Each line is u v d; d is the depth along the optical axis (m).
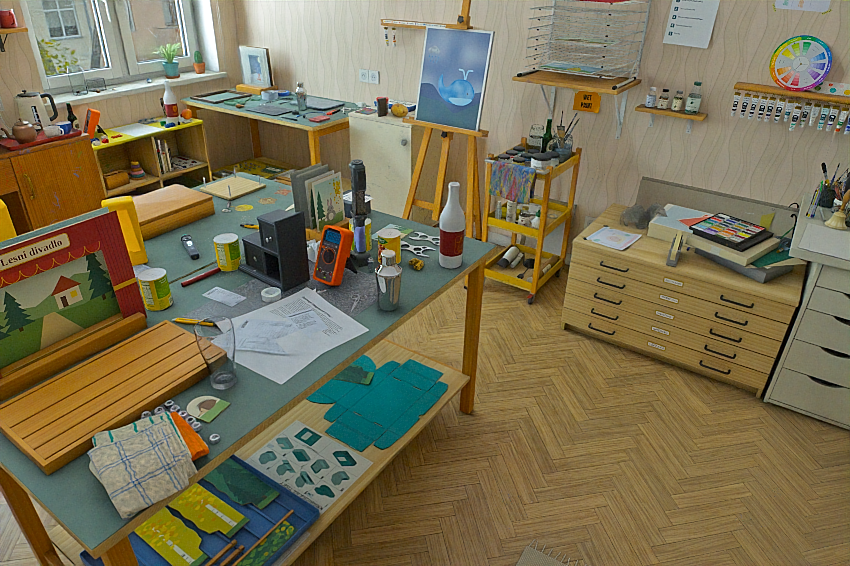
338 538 1.878
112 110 3.791
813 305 2.221
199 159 4.157
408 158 3.476
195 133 4.060
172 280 1.808
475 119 2.991
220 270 1.856
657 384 2.592
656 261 2.531
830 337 2.231
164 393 1.308
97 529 1.019
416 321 3.010
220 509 1.711
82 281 1.464
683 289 2.493
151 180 3.791
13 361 1.368
